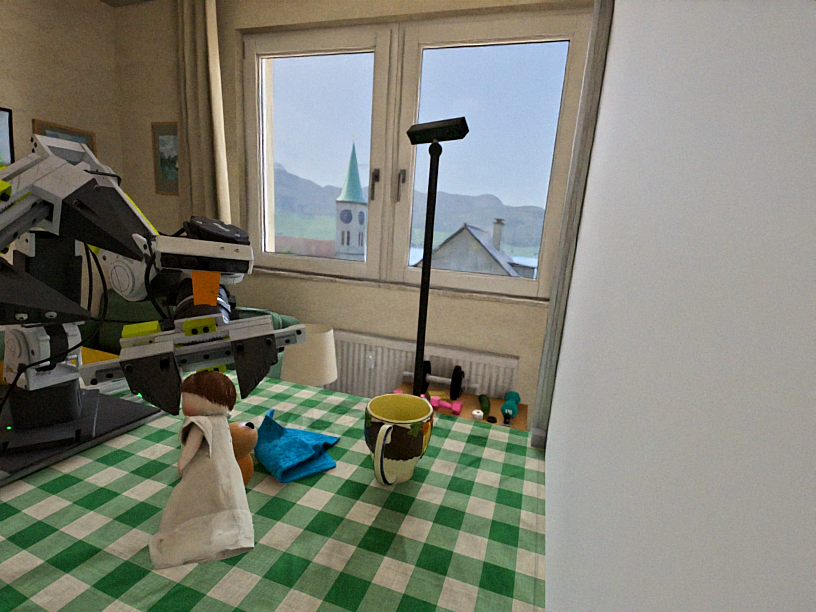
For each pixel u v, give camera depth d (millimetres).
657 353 161
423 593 421
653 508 141
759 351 89
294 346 1431
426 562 462
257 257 2238
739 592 82
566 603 291
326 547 472
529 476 651
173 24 2089
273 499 548
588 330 374
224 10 1989
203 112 1975
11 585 380
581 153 666
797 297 78
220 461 307
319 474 612
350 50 1880
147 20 2131
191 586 408
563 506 380
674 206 166
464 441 748
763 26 105
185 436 314
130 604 381
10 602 361
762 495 80
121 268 468
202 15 1896
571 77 1624
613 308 266
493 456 703
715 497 99
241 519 296
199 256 404
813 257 75
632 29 367
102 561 427
